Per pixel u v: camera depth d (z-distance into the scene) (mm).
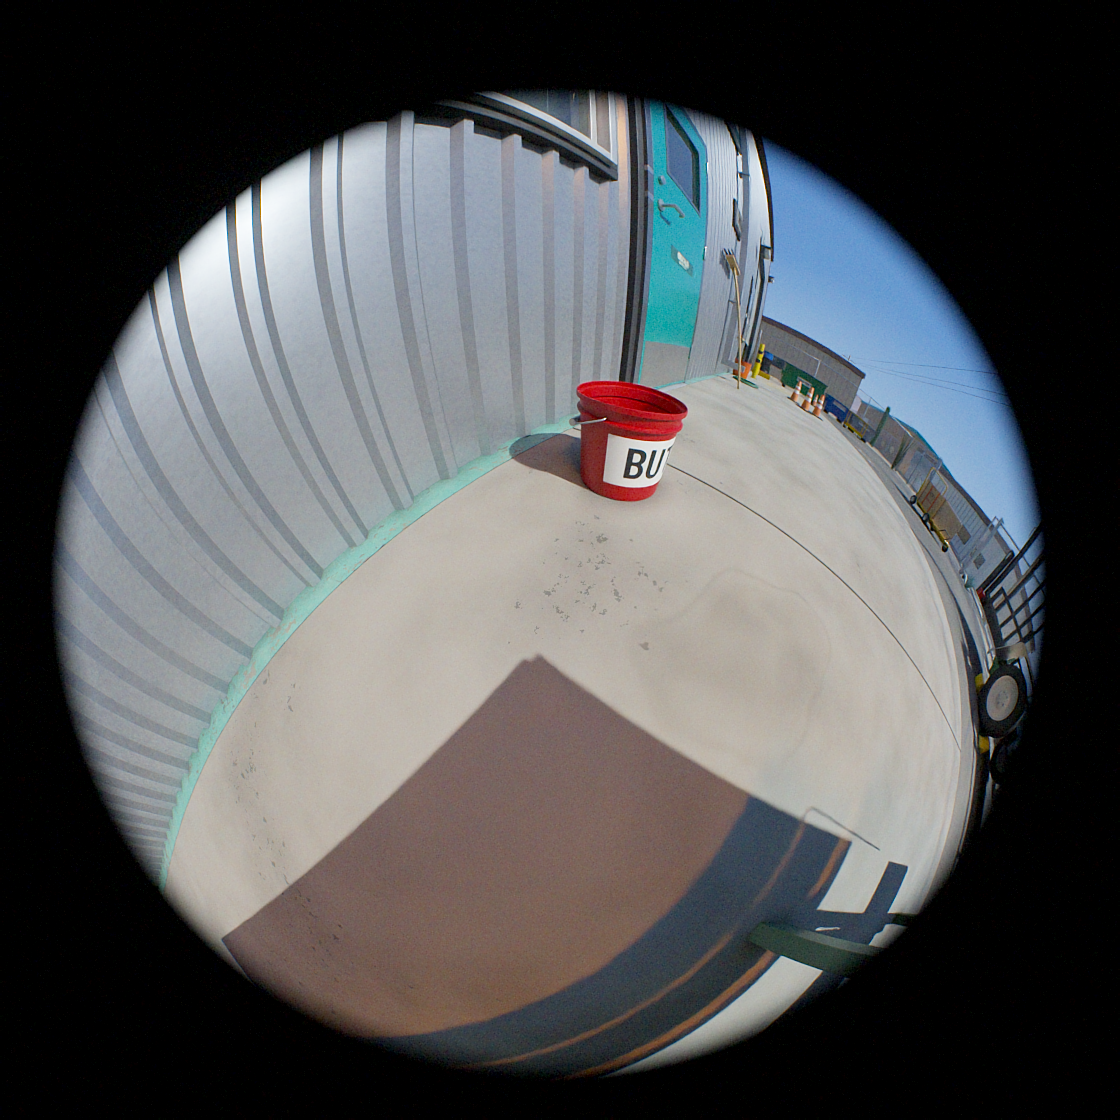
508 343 450
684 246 384
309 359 185
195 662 171
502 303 355
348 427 323
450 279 242
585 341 580
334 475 350
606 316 552
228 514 197
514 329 420
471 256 209
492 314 364
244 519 230
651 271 449
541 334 489
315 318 141
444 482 560
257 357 104
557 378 614
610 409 349
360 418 324
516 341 447
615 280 466
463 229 146
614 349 713
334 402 272
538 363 554
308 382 211
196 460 103
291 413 210
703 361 1548
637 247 341
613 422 371
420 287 214
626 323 638
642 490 484
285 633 339
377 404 332
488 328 387
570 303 459
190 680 148
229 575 222
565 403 740
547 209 160
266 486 245
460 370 421
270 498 261
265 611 312
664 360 940
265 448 212
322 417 271
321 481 321
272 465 238
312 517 353
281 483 268
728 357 1735
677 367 1101
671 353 948
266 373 134
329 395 257
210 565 180
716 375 2009
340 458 344
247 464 195
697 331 1106
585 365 684
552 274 340
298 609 370
